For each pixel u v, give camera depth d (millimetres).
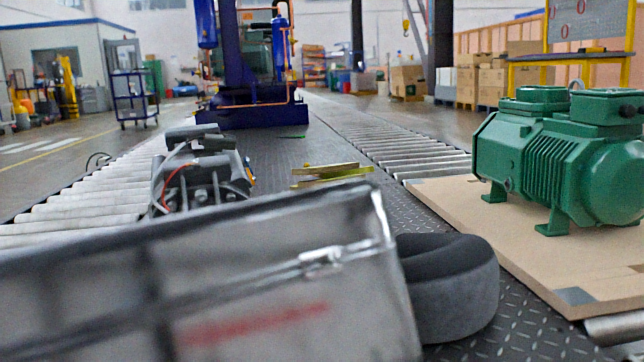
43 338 280
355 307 389
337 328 377
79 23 11564
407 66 8438
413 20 8589
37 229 1242
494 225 957
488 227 947
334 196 404
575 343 576
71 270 296
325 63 19860
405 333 407
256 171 1790
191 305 327
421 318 578
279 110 3310
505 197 1108
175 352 315
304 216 386
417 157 1936
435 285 572
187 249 335
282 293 362
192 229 340
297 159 1991
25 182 3131
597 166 766
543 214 1004
